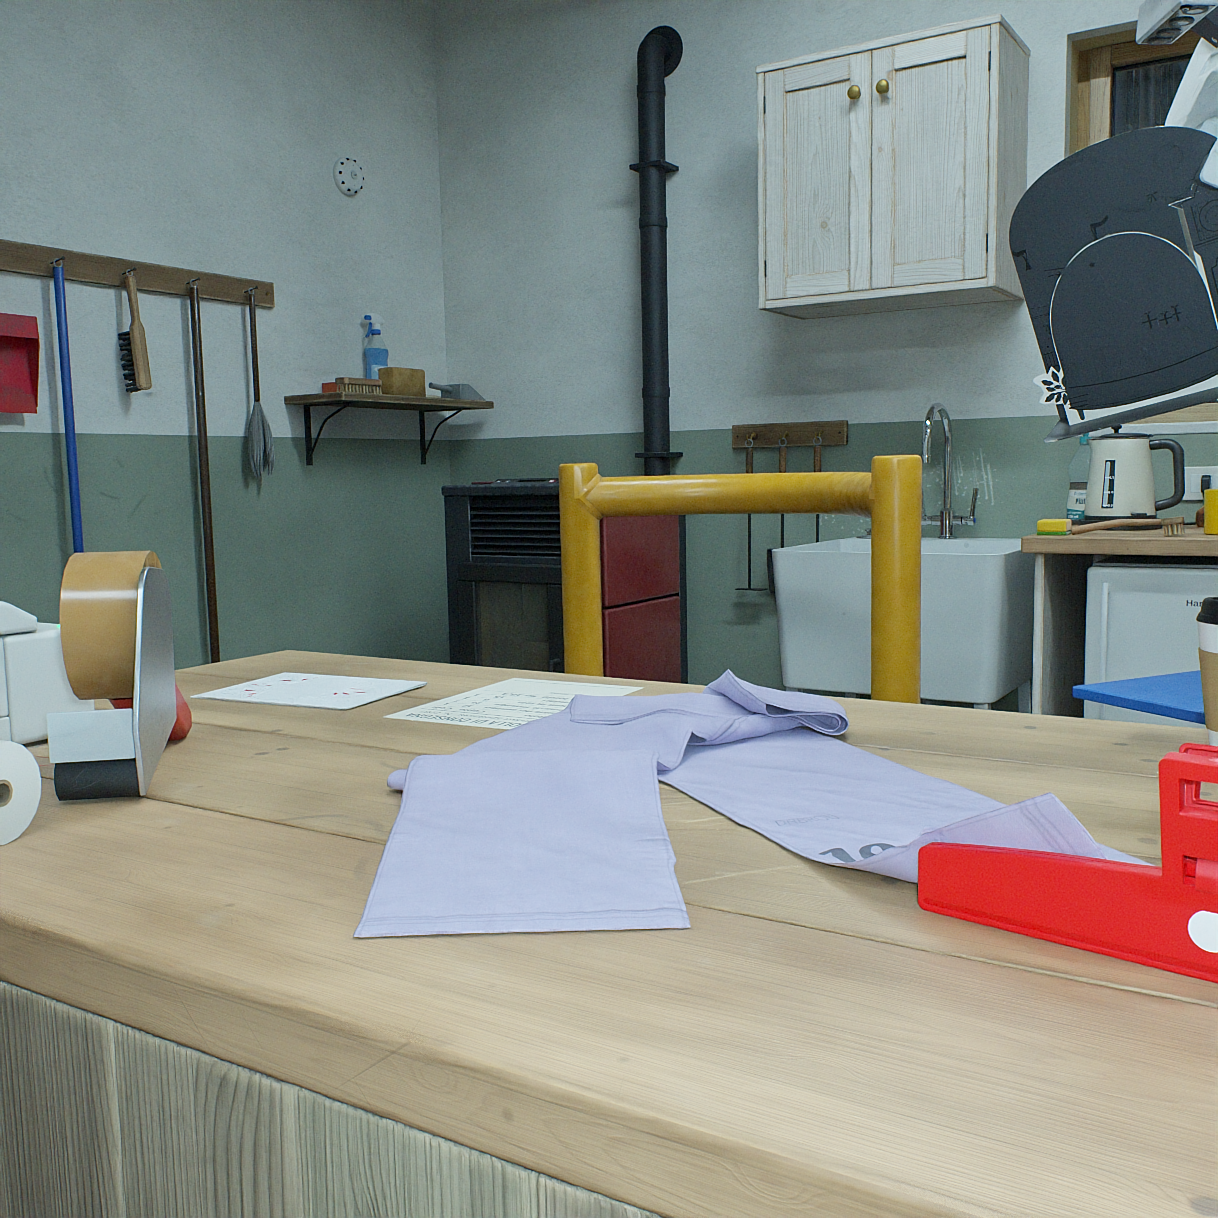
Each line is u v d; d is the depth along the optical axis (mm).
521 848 652
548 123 3809
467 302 4054
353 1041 456
